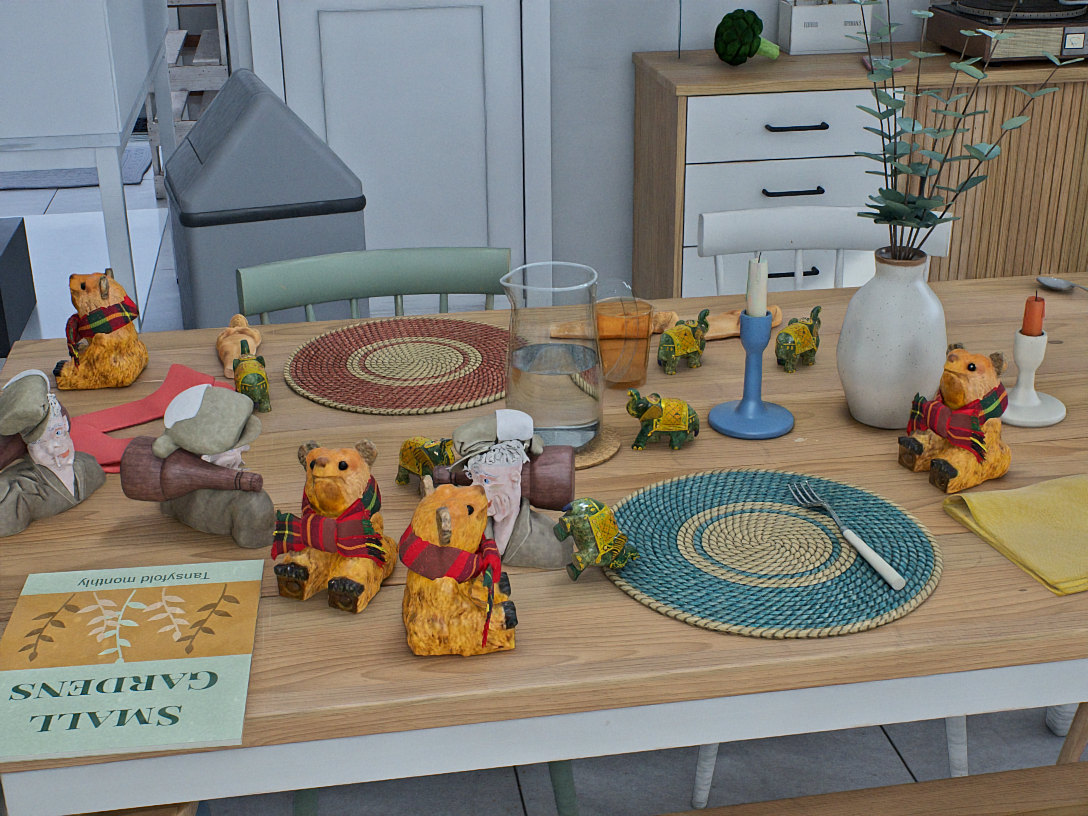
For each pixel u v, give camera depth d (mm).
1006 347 1835
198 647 1202
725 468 1520
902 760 2278
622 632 1228
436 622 1181
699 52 3563
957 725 2121
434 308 3770
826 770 2254
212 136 2983
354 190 3001
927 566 1315
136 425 1637
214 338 1893
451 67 3541
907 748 2303
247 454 1563
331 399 1686
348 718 1141
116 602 1270
